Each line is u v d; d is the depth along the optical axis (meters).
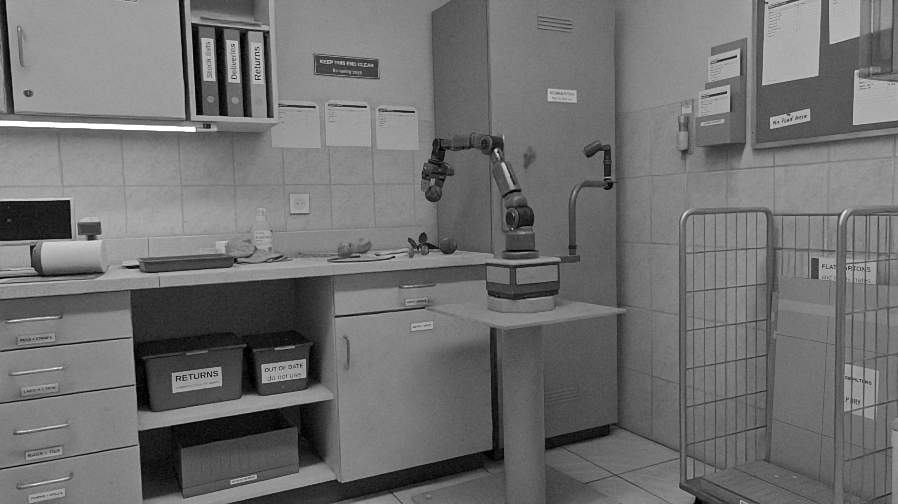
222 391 2.307
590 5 2.836
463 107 2.836
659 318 2.898
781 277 2.275
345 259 2.461
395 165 3.021
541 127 2.750
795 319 2.226
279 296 2.787
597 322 2.942
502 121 2.661
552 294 2.238
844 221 1.659
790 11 2.250
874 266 2.006
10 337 1.877
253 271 2.140
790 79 2.263
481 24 2.663
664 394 2.897
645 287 2.964
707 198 2.627
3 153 2.333
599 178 2.906
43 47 2.081
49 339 1.920
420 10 3.042
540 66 2.733
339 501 2.444
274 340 2.468
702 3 2.600
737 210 2.245
